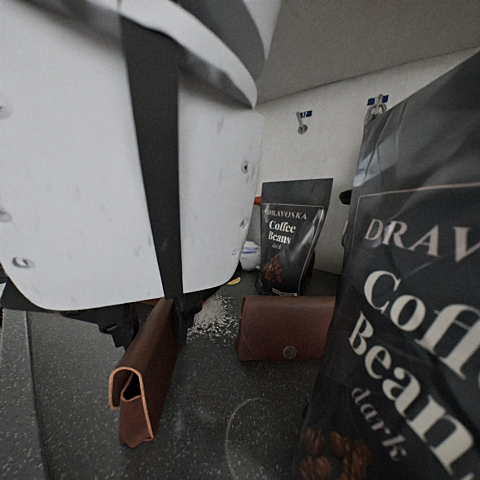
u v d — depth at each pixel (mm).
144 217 54
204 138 50
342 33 261
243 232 86
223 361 163
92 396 118
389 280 50
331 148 402
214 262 86
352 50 288
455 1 193
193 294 105
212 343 184
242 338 161
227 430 108
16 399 97
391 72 314
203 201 62
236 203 72
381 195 65
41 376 125
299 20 248
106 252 55
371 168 73
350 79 354
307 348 163
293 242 235
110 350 160
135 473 83
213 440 102
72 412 106
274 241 259
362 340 53
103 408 111
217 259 86
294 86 400
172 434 102
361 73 337
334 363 65
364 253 63
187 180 55
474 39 233
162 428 105
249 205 78
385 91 325
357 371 51
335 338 71
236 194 69
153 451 93
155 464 88
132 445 87
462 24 217
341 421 51
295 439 105
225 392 133
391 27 240
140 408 88
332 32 261
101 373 136
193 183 56
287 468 91
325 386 68
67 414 104
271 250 262
